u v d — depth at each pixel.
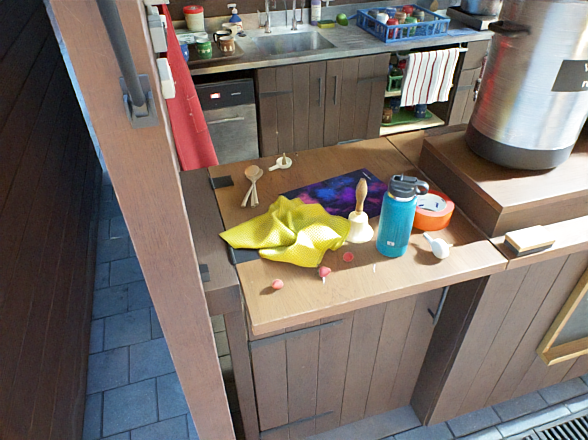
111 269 2.304
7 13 1.724
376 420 1.642
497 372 1.461
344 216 1.114
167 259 0.621
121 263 2.338
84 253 2.135
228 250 1.022
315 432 1.533
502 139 1.045
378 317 1.186
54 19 5.388
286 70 2.271
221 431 0.985
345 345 1.227
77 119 2.584
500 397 1.619
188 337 0.743
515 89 0.970
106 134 0.482
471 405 1.584
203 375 0.827
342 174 1.269
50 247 1.669
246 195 1.172
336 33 2.552
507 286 1.116
